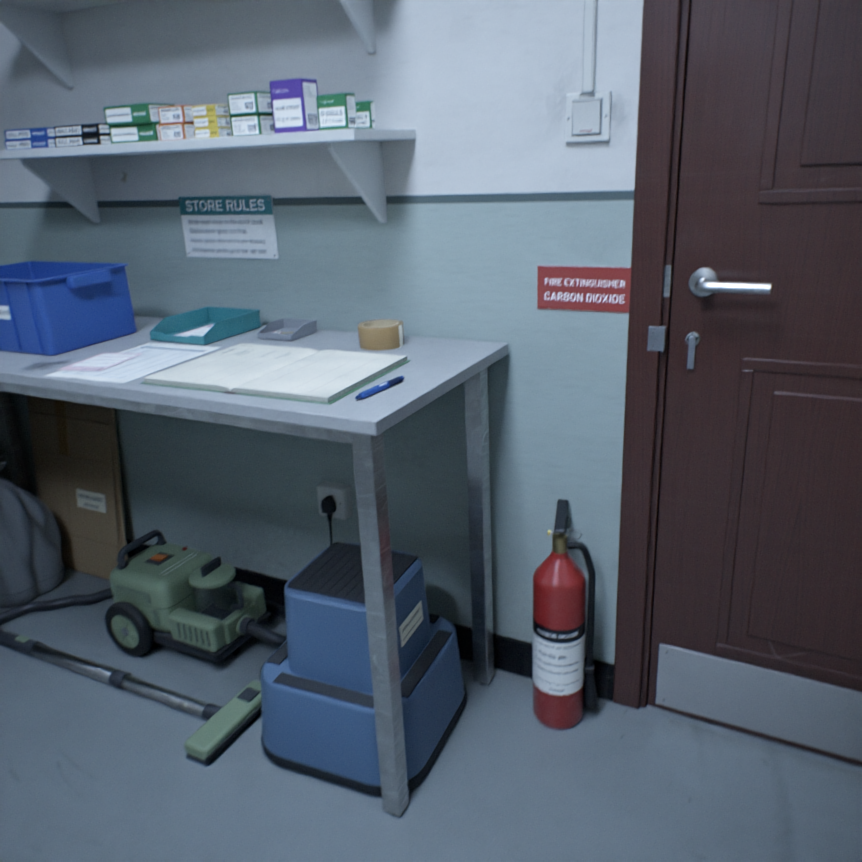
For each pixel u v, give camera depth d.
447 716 1.735
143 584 2.024
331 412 1.257
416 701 1.585
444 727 1.721
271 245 1.881
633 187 1.452
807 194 1.322
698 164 1.388
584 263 1.541
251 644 2.122
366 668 1.577
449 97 1.560
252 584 2.306
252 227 1.890
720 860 1.426
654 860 1.431
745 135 1.340
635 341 1.528
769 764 1.637
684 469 1.583
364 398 1.322
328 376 1.422
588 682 1.748
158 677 2.005
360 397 1.311
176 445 2.281
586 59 1.406
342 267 1.810
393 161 1.662
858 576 1.486
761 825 1.494
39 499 2.413
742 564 1.591
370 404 1.289
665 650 1.738
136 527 2.498
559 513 1.683
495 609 1.926
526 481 1.765
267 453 2.119
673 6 1.314
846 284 1.342
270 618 2.238
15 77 2.099
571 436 1.676
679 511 1.617
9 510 2.287
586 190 1.493
